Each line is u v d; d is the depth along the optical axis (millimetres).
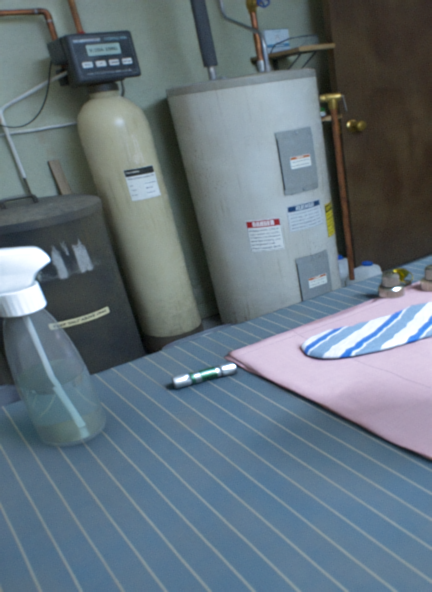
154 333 2150
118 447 400
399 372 442
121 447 400
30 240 1585
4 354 2155
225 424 410
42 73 1915
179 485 352
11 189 1981
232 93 1776
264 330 562
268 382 461
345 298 616
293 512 316
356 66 2354
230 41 2228
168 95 1936
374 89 2446
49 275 1643
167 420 426
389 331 503
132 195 1879
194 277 2489
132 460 383
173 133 2226
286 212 1970
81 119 1803
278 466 357
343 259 2526
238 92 1772
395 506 310
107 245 1800
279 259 2046
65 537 321
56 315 1701
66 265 1657
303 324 564
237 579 278
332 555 284
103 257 1762
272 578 275
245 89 1768
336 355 473
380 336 495
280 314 597
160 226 1958
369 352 475
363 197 2607
